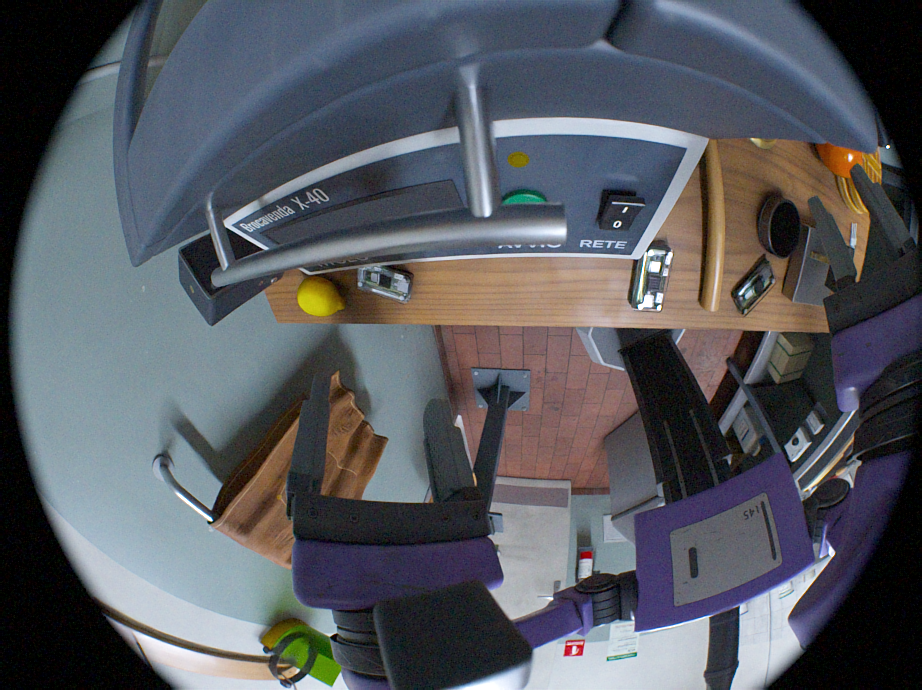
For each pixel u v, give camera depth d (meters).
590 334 0.978
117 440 0.110
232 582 0.216
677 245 0.209
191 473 0.236
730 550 0.175
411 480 1.089
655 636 0.693
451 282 0.294
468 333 1.415
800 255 0.134
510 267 0.269
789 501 0.140
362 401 0.783
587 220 0.133
